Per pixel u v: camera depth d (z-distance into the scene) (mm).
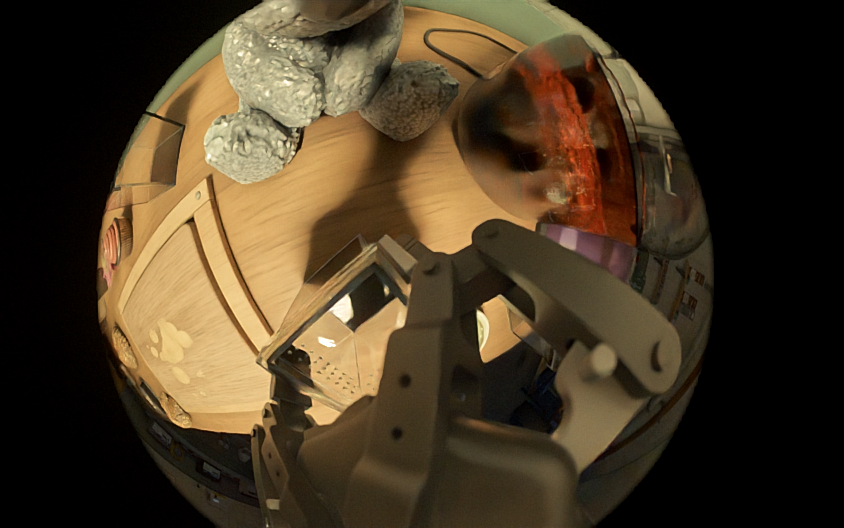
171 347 90
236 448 1024
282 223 126
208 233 94
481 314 192
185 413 117
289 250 135
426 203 156
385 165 135
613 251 113
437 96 74
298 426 59
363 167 131
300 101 63
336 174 126
